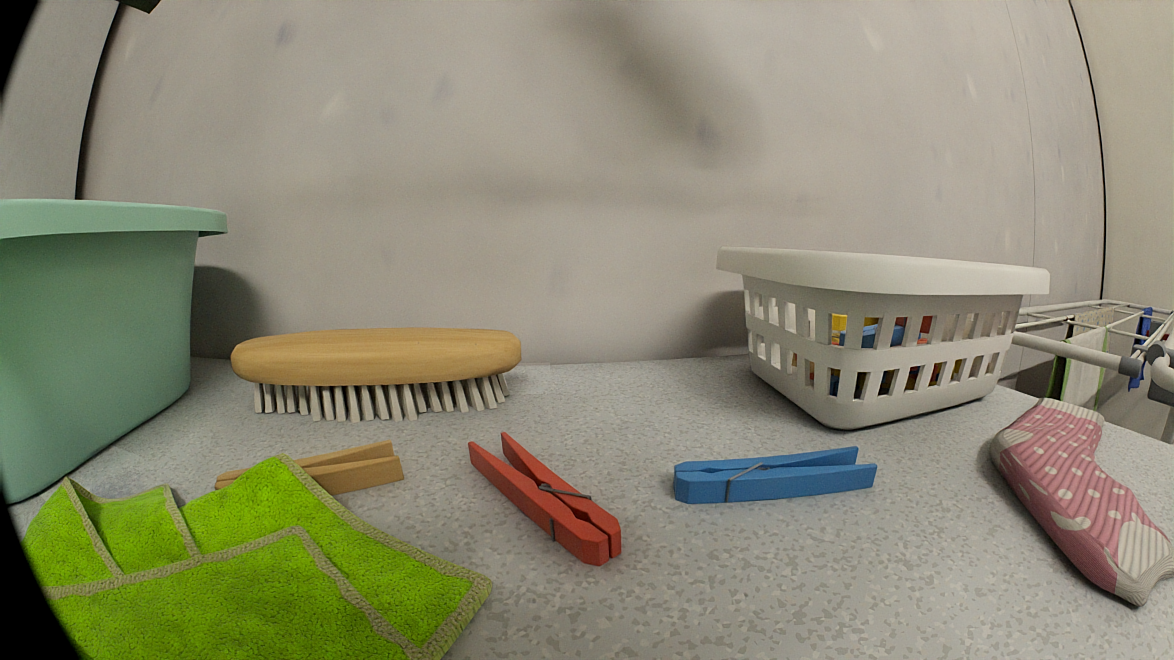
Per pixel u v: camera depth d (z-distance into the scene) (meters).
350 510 0.094
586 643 0.065
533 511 0.106
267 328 0.215
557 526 0.098
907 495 0.114
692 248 0.300
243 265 0.203
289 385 0.144
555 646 0.063
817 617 0.070
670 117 0.282
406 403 0.164
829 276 0.139
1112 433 0.111
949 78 0.365
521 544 0.096
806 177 0.320
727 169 0.299
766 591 0.081
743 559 0.094
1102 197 0.608
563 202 0.270
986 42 0.388
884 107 0.337
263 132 0.195
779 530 0.105
